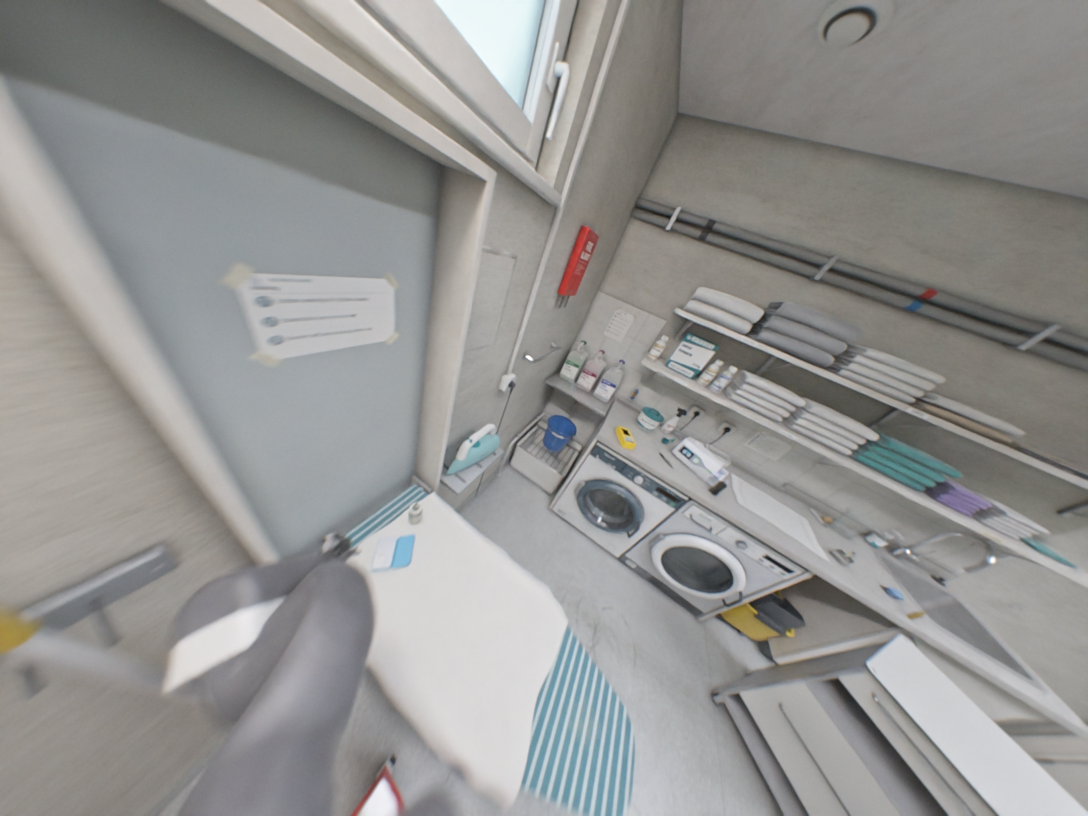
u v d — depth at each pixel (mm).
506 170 559
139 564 357
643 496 1503
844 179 1106
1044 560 1038
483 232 453
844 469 1470
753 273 1354
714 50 900
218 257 280
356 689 214
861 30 666
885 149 1008
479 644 597
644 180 1374
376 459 690
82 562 321
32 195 147
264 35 181
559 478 1967
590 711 569
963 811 719
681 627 1584
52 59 174
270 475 461
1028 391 1083
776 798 1065
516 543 1665
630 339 1768
